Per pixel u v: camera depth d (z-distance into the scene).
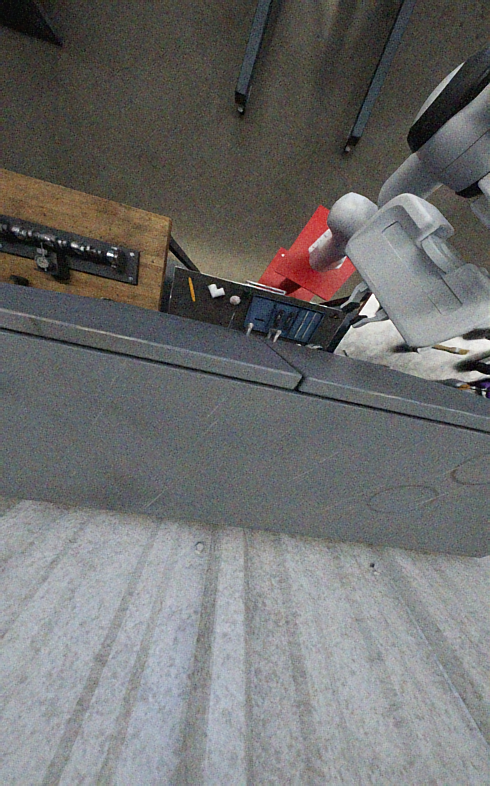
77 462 0.206
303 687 0.172
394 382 0.252
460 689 0.192
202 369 0.147
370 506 0.241
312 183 1.338
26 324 0.131
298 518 0.261
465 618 0.253
